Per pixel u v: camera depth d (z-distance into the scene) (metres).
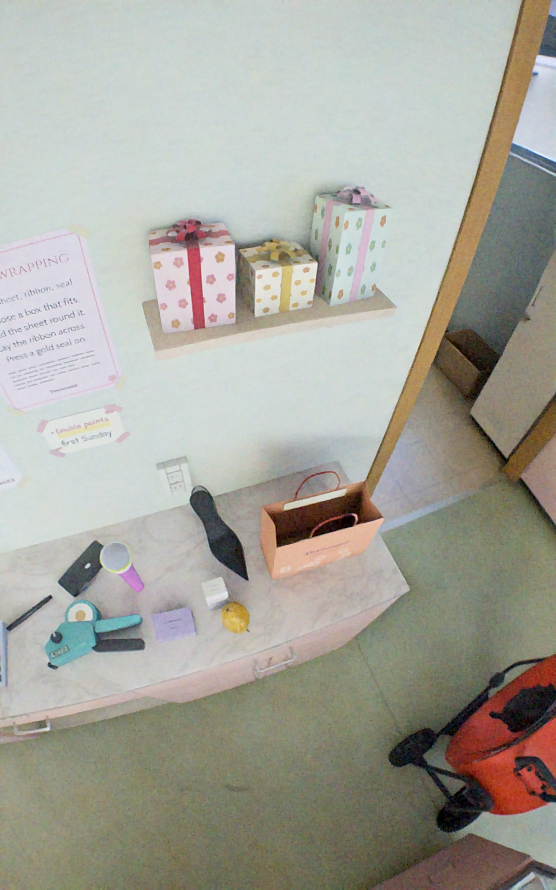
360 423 1.073
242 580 0.944
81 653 0.785
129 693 0.822
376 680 1.557
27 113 0.331
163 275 0.464
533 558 1.919
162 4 0.290
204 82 0.376
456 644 1.650
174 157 0.438
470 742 1.269
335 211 0.488
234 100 0.404
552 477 1.925
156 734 1.381
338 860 1.081
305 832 1.158
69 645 0.778
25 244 0.446
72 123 0.361
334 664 1.602
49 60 0.297
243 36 0.344
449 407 2.593
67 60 0.304
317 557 0.910
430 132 0.507
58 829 1.079
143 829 1.129
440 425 2.488
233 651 0.836
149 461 0.880
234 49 0.354
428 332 0.865
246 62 0.370
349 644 1.659
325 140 0.480
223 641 0.850
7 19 0.245
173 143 0.424
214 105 0.402
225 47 0.349
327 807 1.223
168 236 0.462
